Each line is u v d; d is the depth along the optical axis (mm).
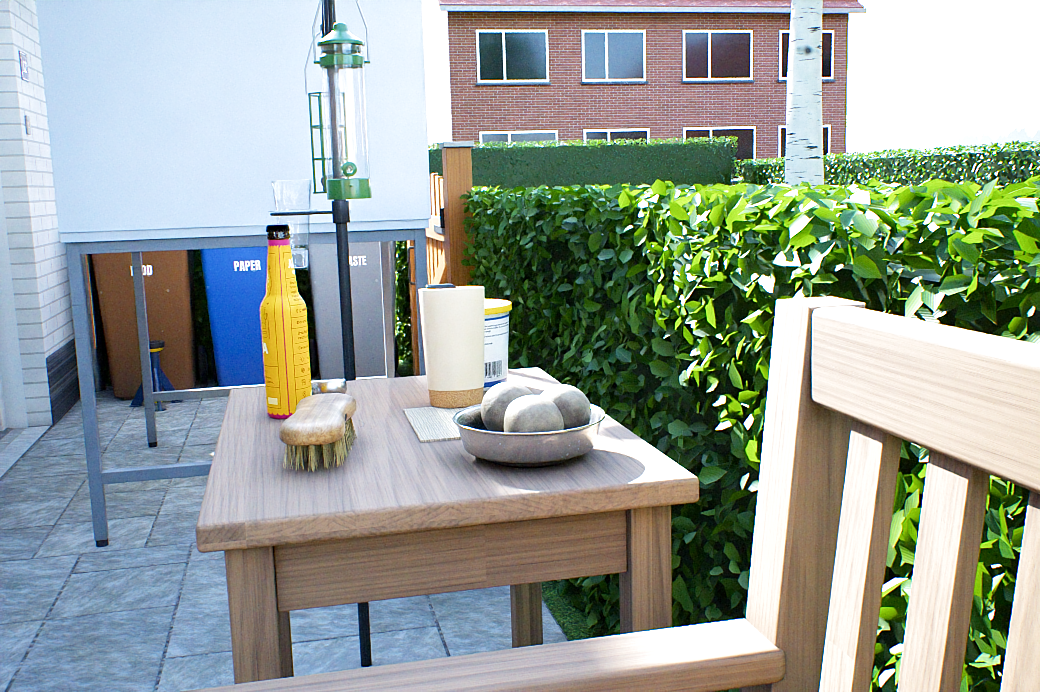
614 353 2048
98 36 2727
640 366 2130
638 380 1891
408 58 2908
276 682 729
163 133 2797
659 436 2045
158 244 2851
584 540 945
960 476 581
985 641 994
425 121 2949
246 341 5061
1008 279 935
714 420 1771
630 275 1859
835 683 698
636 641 776
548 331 2870
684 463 1734
